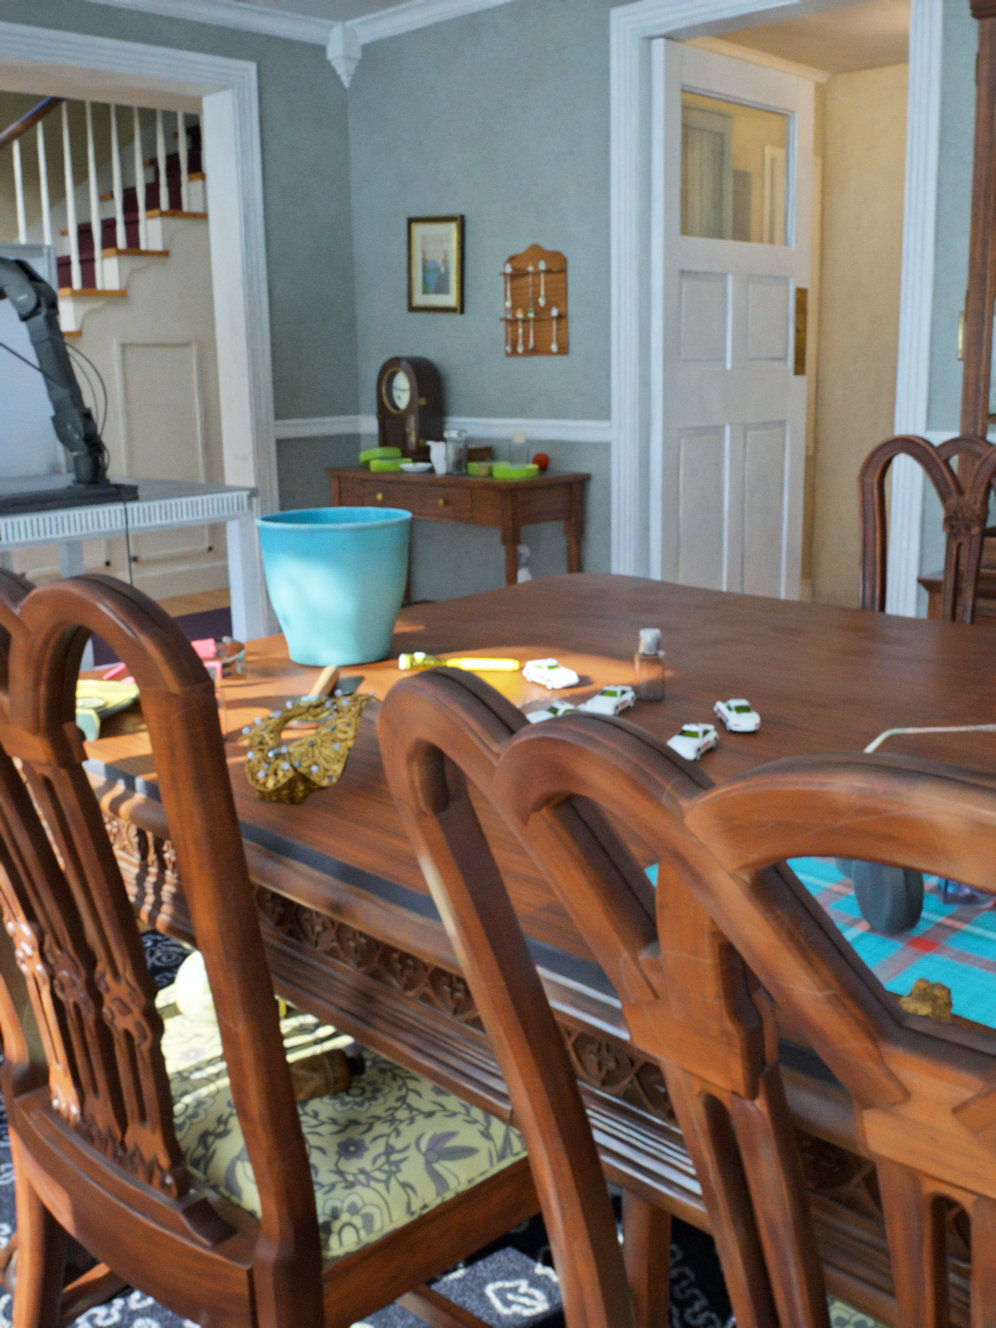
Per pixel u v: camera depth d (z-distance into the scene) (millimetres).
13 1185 1732
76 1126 1087
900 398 3225
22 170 6341
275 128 4280
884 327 5289
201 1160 1083
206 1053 1212
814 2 3229
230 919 835
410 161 4313
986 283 2604
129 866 1150
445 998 861
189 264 6039
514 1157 1103
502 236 4085
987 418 2659
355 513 1543
